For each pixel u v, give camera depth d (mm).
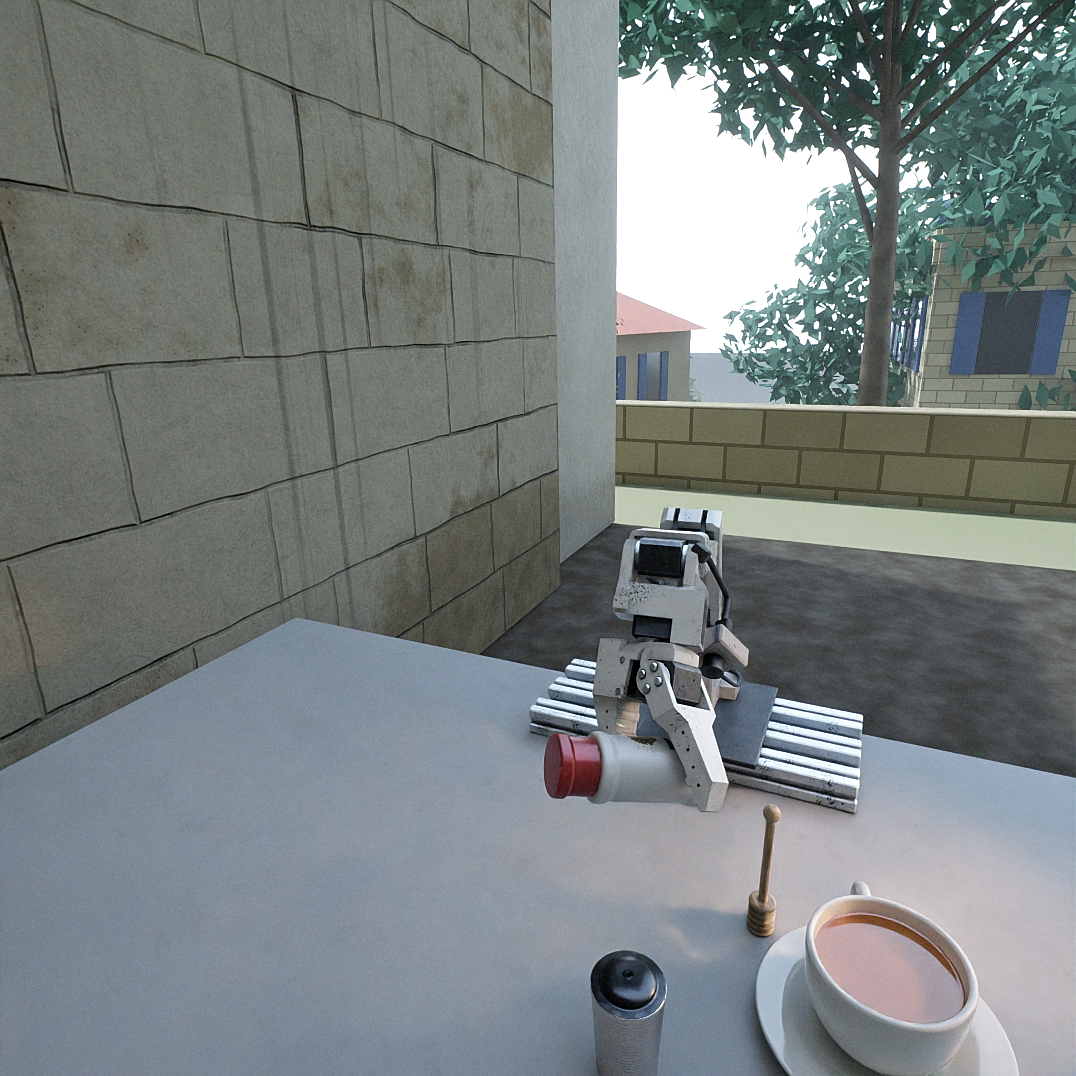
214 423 1415
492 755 746
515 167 2416
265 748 769
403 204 1886
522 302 2569
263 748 769
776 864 588
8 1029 465
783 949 488
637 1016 393
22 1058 446
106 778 724
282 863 603
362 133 1714
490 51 2195
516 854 606
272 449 1561
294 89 1509
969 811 644
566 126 3020
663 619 451
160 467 1317
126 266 1217
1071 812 639
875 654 2504
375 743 773
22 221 1064
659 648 439
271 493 1572
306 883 581
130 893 575
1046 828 621
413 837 630
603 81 3334
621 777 404
